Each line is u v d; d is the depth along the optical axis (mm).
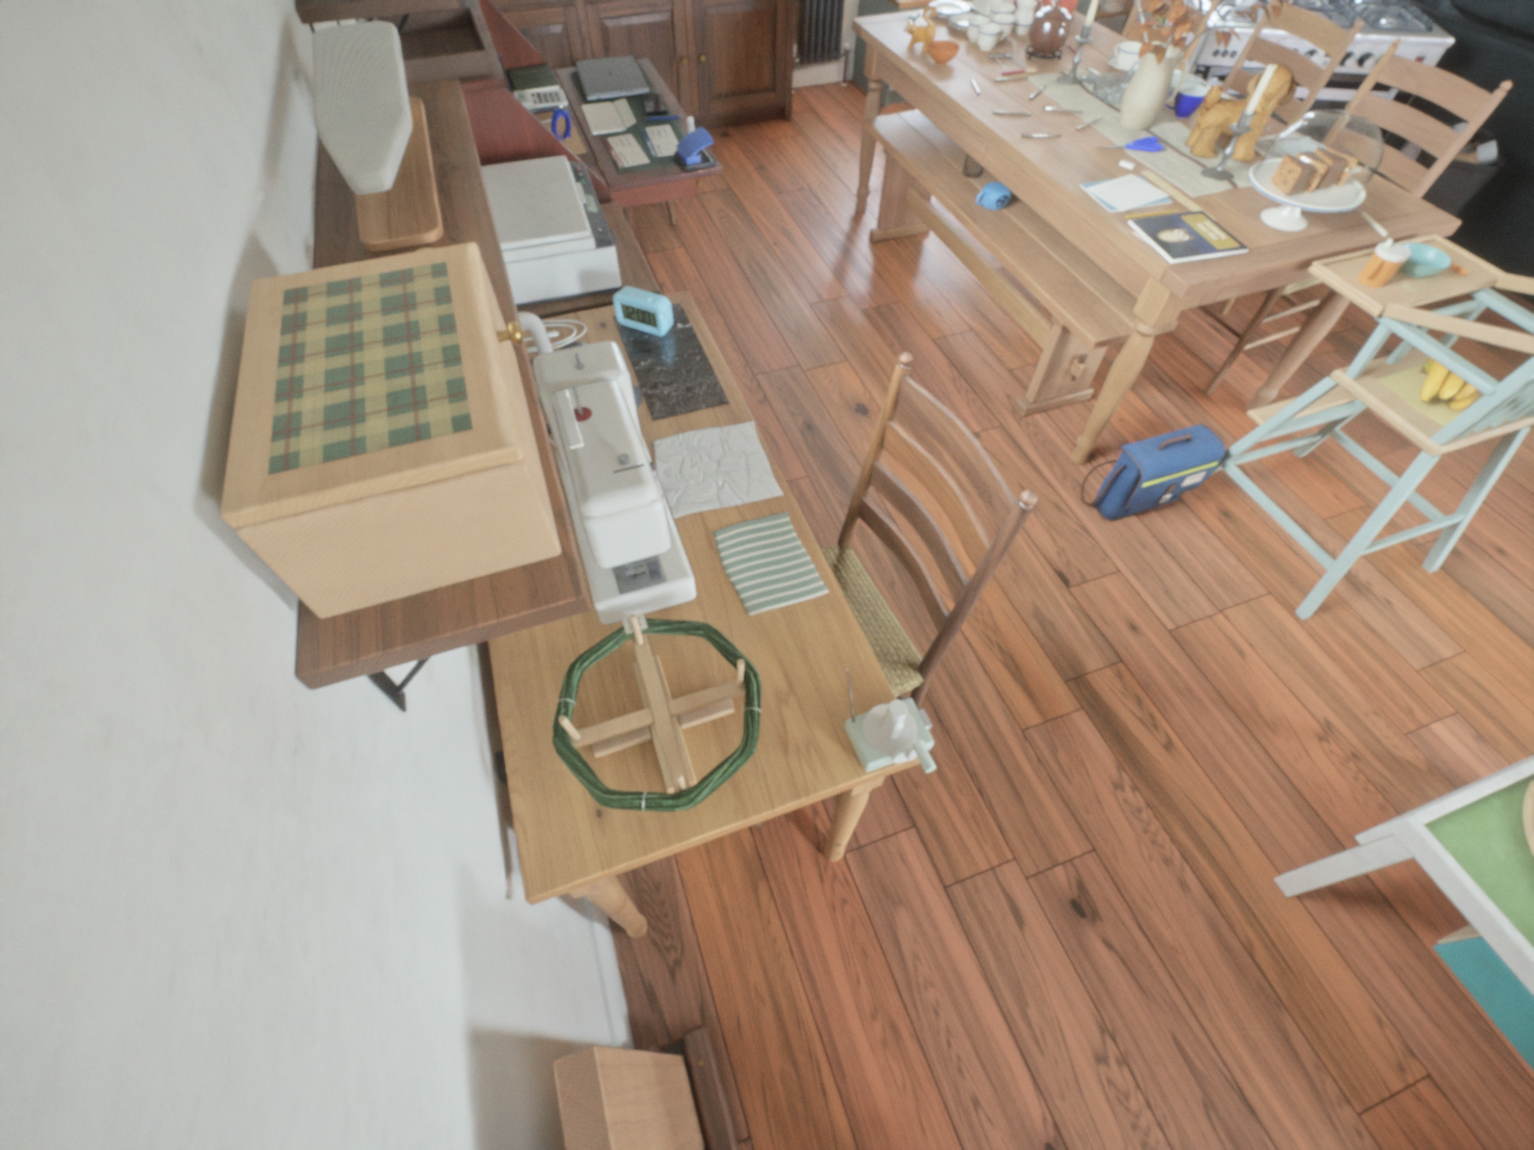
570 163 1863
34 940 276
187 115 637
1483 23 2891
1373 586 2134
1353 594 2116
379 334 577
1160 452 2102
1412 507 2324
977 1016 1474
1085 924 1579
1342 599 2105
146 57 589
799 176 3681
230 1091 354
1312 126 2986
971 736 1843
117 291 454
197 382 520
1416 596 2112
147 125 557
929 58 2647
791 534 1284
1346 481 2393
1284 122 2989
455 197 977
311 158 1014
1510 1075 1418
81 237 433
